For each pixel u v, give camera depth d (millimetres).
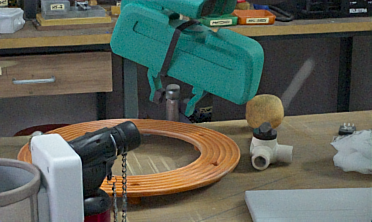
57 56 2050
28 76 2046
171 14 964
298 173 851
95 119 2876
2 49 2033
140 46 975
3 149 940
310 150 927
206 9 875
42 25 2079
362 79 3082
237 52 911
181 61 955
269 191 772
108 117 2885
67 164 455
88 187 557
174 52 956
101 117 2826
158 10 962
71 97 2833
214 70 940
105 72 2091
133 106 2156
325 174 847
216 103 2968
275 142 872
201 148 872
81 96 2841
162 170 864
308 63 3011
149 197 787
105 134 561
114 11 2300
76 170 458
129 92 2143
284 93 3022
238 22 2146
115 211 579
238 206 762
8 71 2031
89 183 556
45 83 2062
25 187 449
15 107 2796
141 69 2865
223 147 880
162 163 886
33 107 2811
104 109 2821
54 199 458
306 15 2223
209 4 879
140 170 864
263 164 863
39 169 483
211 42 920
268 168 867
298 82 3023
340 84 3010
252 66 913
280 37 2201
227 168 815
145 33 970
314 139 969
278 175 846
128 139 568
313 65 3018
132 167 874
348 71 2986
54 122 2843
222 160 838
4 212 442
